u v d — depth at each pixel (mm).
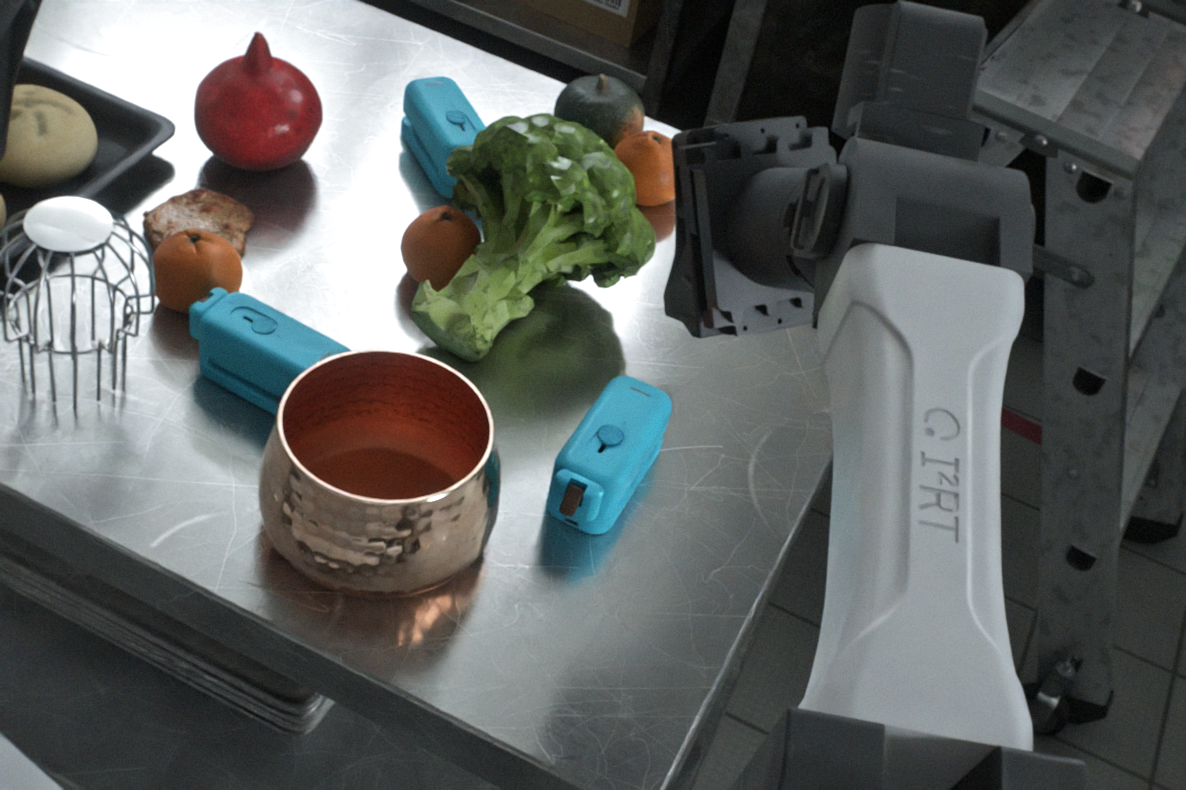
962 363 509
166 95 1160
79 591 1203
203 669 1165
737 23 2416
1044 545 1832
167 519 864
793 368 1047
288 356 909
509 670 827
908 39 603
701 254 733
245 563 850
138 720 1174
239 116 1056
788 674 1965
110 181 1043
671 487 946
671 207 1161
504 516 907
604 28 2642
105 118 1113
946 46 603
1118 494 1747
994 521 482
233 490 887
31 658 1199
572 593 873
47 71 1123
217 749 1167
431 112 1120
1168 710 2023
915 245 547
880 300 519
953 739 439
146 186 1077
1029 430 1792
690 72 3006
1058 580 1850
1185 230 1902
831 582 504
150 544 849
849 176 562
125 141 1106
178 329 977
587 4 2629
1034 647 2066
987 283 529
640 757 800
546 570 882
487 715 803
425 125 1119
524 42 2650
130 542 847
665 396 938
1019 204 550
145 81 1169
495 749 796
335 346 922
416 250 1019
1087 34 1758
